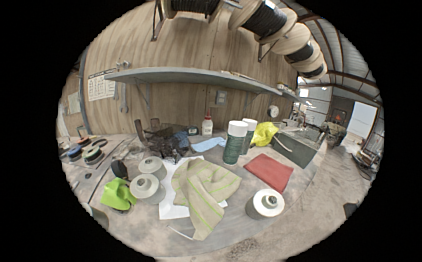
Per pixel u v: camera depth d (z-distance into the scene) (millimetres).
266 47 483
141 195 95
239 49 443
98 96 214
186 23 219
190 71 257
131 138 371
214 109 609
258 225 90
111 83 238
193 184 181
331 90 3368
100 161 138
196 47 357
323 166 1130
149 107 429
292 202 132
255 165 301
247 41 417
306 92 5716
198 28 271
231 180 233
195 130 515
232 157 287
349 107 2260
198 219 100
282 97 827
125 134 396
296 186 186
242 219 111
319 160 308
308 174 228
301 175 231
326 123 2648
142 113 426
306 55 310
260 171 271
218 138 504
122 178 130
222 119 669
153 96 415
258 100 717
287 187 191
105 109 280
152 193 110
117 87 256
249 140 336
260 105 751
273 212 91
